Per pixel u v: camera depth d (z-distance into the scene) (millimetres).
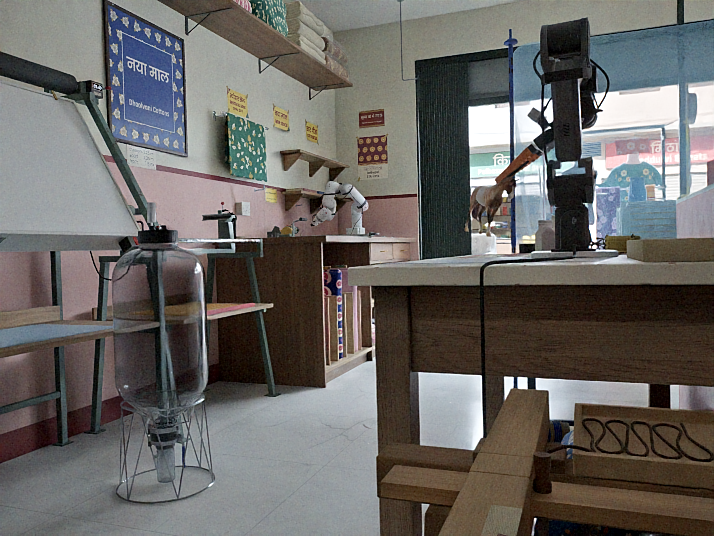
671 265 746
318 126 5082
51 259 2460
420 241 5217
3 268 2295
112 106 2832
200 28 3517
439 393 3182
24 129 2016
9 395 2311
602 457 548
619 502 435
